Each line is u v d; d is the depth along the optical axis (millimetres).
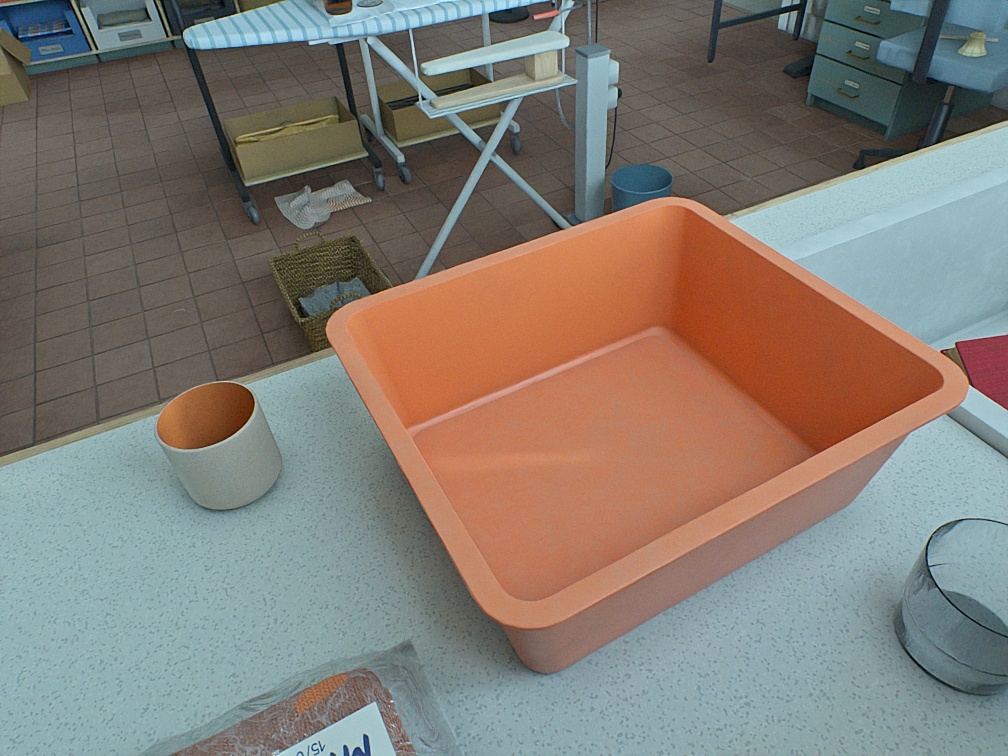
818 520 537
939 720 440
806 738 436
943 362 480
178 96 3817
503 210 2741
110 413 2003
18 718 470
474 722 452
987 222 928
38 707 475
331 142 2792
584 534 548
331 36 1595
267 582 536
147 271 2543
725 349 656
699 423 628
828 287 549
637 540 542
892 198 905
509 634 450
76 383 2106
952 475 577
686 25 4266
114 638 509
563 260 632
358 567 541
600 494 576
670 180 2315
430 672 478
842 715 445
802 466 420
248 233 2707
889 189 922
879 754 427
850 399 547
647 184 2414
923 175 944
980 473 577
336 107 3011
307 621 510
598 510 564
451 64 1756
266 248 2620
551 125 3305
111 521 586
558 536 548
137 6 4581
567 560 532
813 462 422
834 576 515
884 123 2958
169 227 2772
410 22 1612
